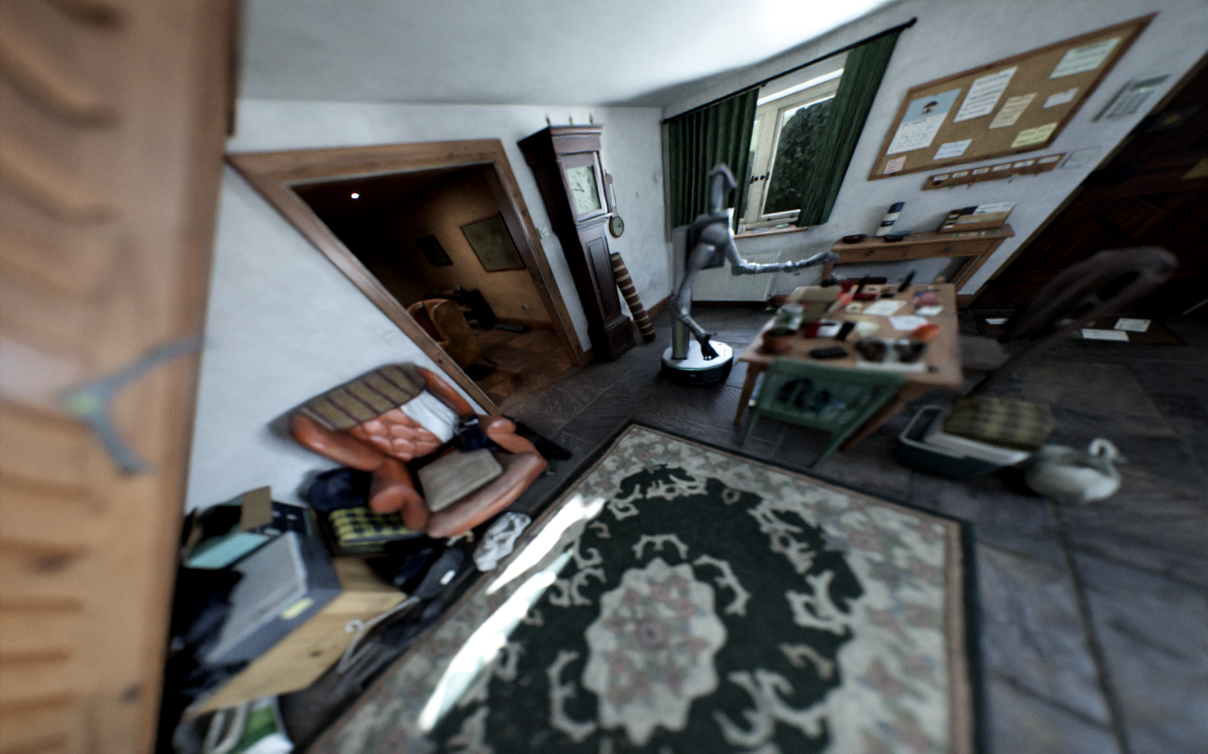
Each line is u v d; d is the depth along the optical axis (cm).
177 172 48.4
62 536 54.4
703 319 326.3
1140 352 162.8
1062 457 108.6
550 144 151.6
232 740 95.6
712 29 125.5
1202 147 140.6
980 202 185.8
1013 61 145.2
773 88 193.4
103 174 44.0
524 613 119.8
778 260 270.1
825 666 89.9
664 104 224.2
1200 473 110.8
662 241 311.6
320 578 107.0
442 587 131.7
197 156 48.9
